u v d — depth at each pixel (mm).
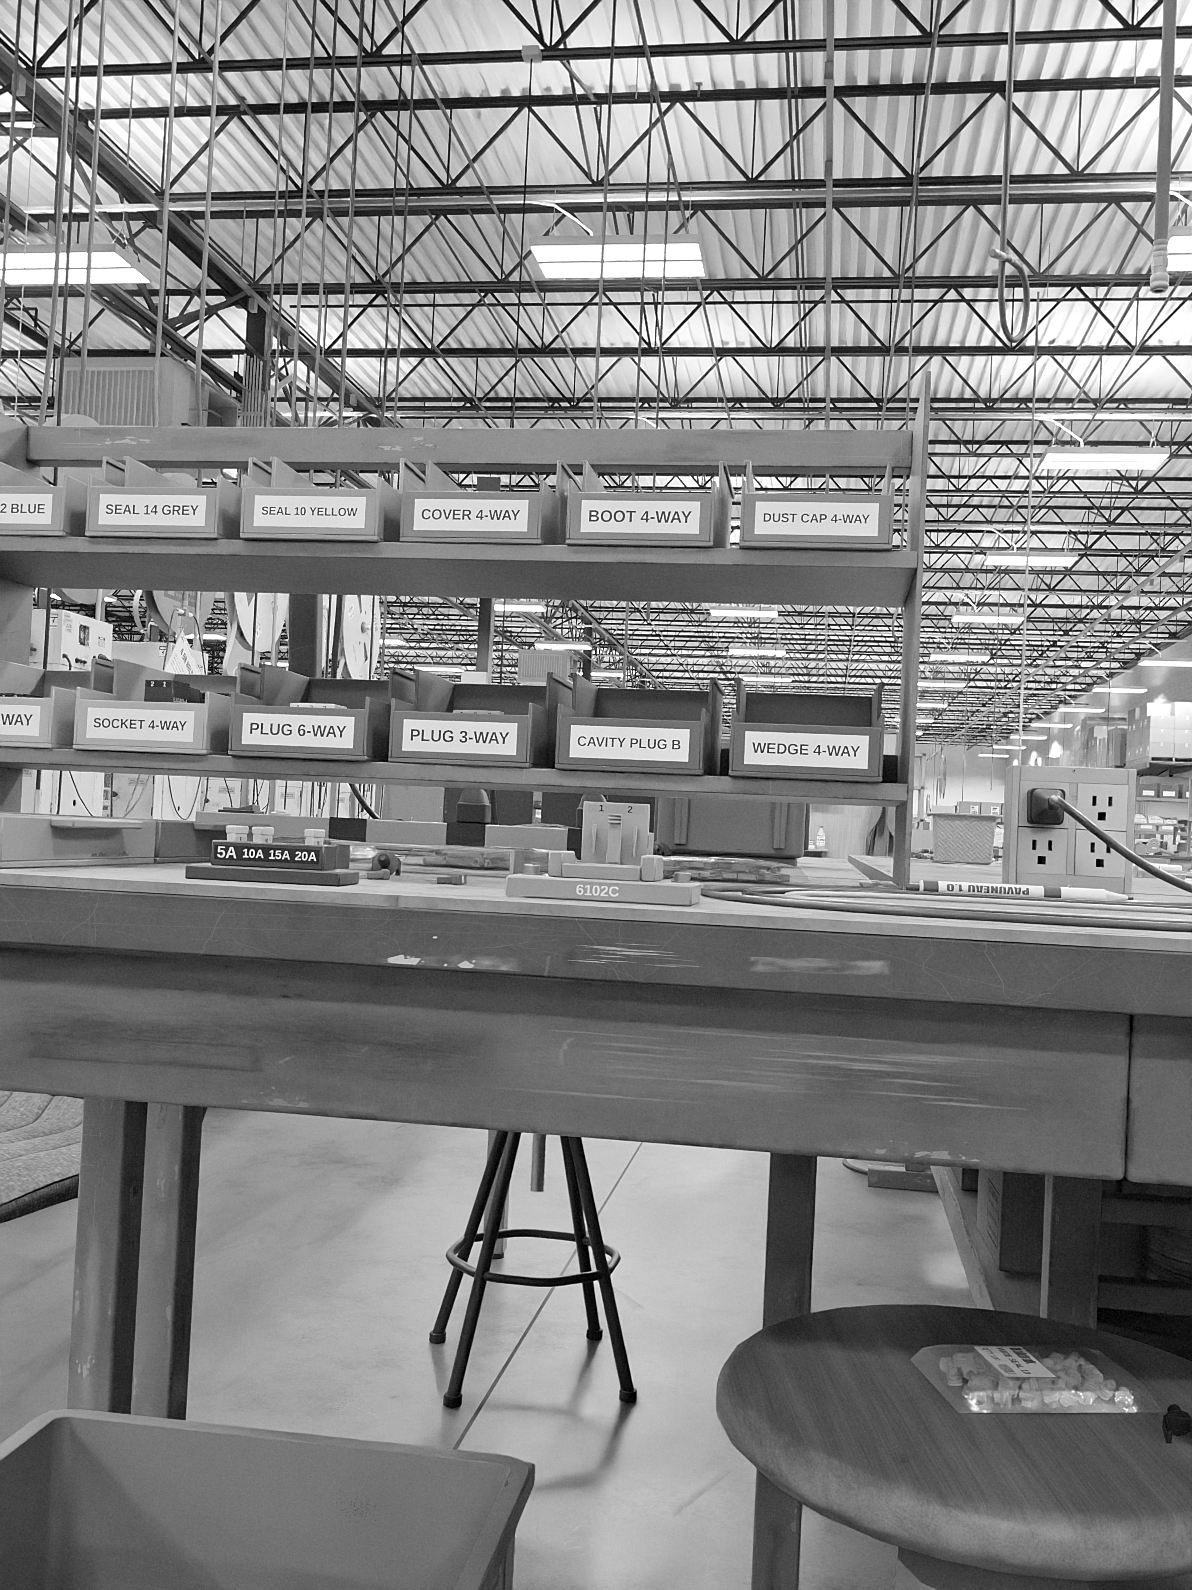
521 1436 2180
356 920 639
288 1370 2396
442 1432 2181
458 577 1120
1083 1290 1498
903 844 1015
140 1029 689
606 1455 2128
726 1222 3451
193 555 1079
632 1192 3696
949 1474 728
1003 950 596
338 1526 1123
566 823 2119
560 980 660
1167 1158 617
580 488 1163
